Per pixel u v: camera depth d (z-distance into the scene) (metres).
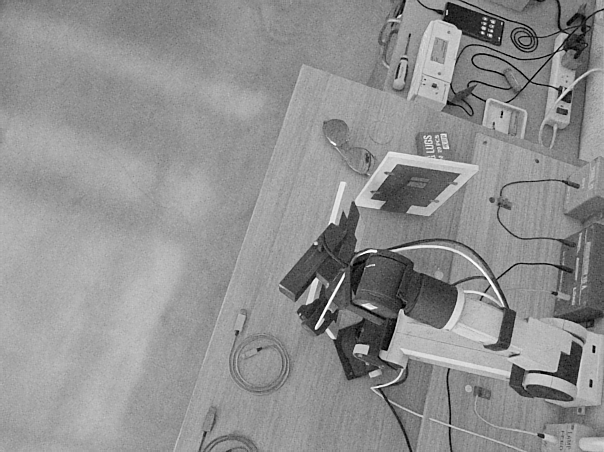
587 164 1.212
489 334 0.736
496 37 1.512
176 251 1.962
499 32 1.519
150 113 2.113
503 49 1.516
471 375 1.098
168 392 1.811
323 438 1.028
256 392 1.035
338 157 1.217
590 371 1.028
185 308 1.905
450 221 1.212
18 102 2.043
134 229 1.963
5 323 1.799
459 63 1.477
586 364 1.031
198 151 2.095
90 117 2.069
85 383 1.780
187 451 0.985
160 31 2.233
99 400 1.771
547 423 1.092
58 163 1.994
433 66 1.381
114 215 1.967
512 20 1.553
